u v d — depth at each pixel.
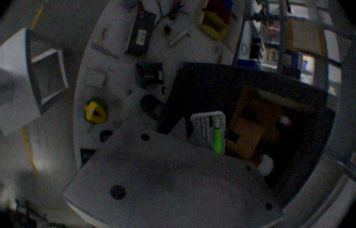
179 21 0.416
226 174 0.066
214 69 0.354
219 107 0.325
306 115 0.246
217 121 0.222
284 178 0.214
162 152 0.066
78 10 0.500
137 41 0.290
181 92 0.472
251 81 0.253
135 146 0.061
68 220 0.996
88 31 0.680
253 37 0.798
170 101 0.523
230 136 0.298
